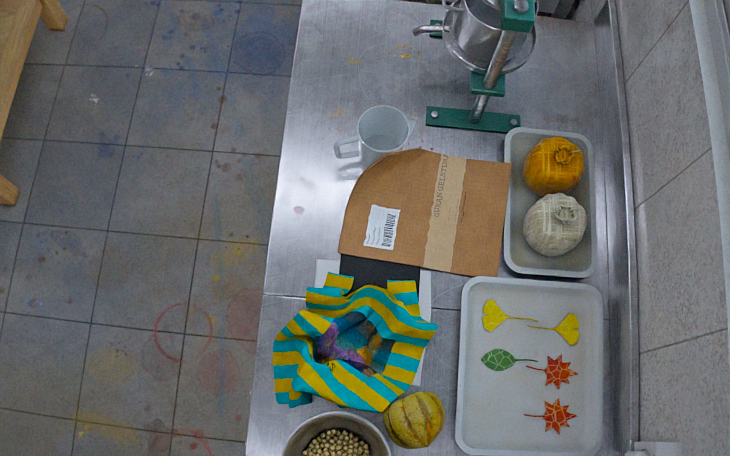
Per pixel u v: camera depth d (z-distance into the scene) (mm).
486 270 1116
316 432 1008
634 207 1079
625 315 1035
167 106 2144
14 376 1854
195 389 1866
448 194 1161
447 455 1028
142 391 1858
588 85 1246
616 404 1027
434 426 966
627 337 1017
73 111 2131
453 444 1034
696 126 873
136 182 2058
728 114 826
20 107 2132
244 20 2256
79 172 2063
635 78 1105
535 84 1242
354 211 1137
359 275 1112
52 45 2211
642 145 1062
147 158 2085
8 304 1921
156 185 2057
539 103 1229
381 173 1132
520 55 1094
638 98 1088
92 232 2002
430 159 1171
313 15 1275
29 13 1975
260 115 2142
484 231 1131
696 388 808
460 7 1038
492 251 1121
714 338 779
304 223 1142
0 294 1930
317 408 1046
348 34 1263
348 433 1018
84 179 2056
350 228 1131
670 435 861
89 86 2161
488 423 1042
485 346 1081
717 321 776
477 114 1166
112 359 1883
